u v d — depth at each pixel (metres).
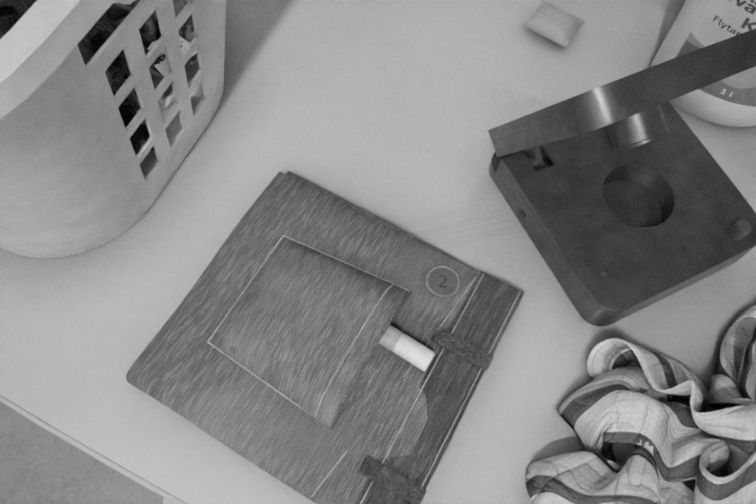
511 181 0.479
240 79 0.567
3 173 0.332
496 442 0.432
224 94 0.560
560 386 0.449
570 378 0.451
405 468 0.407
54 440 1.324
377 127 0.545
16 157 0.327
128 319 0.471
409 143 0.537
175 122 0.543
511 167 0.475
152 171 0.481
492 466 0.426
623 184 0.495
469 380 0.430
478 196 0.515
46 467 1.300
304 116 0.550
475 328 0.446
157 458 0.429
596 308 0.436
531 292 0.479
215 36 0.472
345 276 0.446
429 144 0.537
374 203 0.513
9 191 0.352
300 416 0.421
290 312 0.430
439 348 0.440
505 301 0.455
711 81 0.368
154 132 0.449
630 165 0.477
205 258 0.492
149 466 0.427
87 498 1.275
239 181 0.522
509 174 0.477
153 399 0.446
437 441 0.414
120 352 0.461
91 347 0.462
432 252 0.471
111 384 0.451
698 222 0.455
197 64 0.570
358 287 0.441
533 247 0.495
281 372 0.420
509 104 0.554
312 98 0.558
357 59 0.577
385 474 0.403
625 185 0.494
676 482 0.417
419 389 0.428
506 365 0.455
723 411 0.369
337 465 0.408
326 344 0.421
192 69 0.567
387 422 0.418
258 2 0.607
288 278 0.444
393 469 0.406
